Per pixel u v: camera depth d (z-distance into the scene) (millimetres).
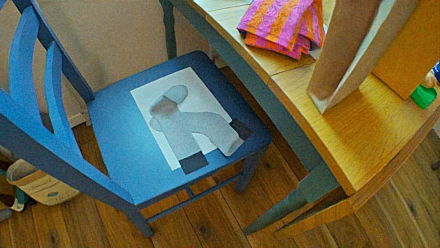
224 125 624
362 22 185
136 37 930
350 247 865
